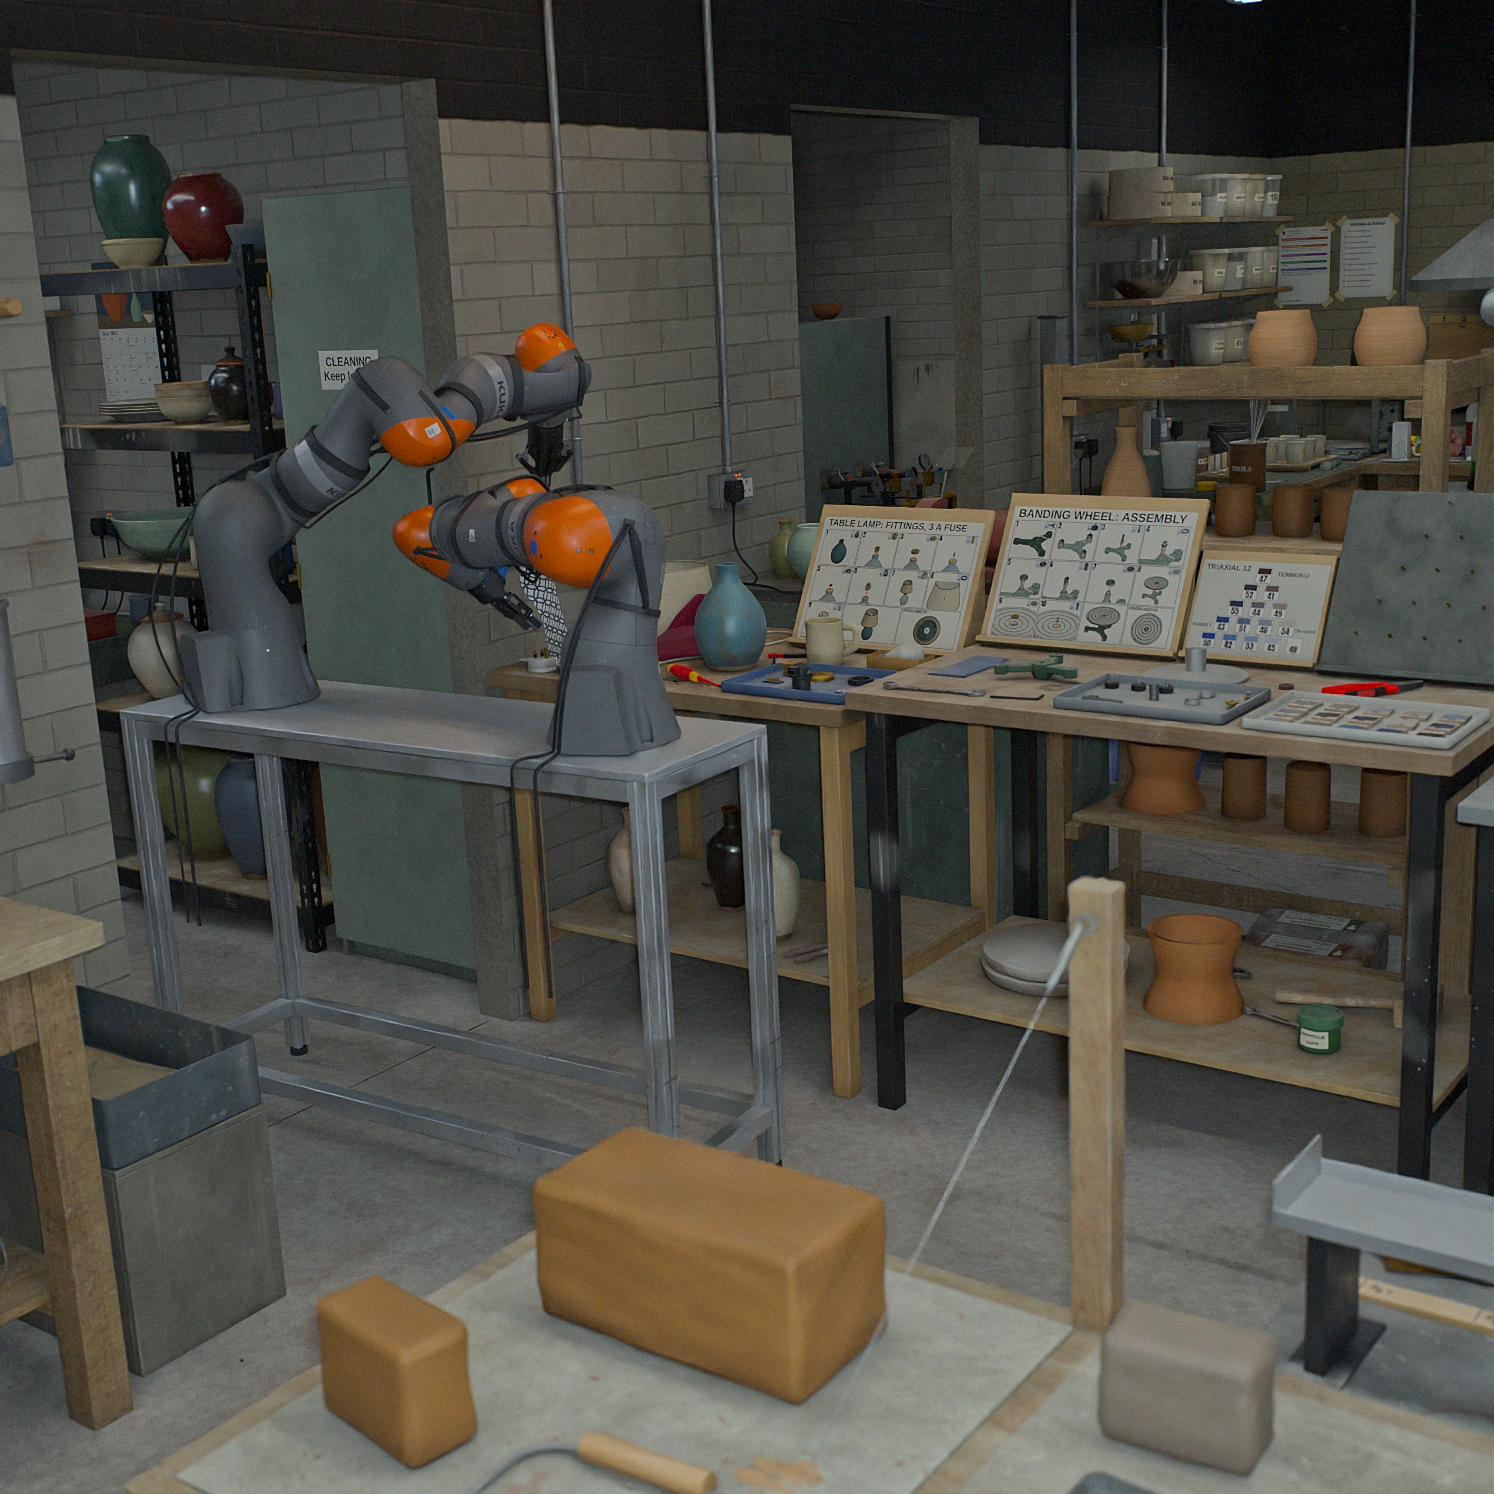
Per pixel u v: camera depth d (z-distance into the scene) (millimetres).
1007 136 5952
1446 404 3793
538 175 4286
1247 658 3776
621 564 3316
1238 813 4410
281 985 4334
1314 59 7467
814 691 3929
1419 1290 2006
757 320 5004
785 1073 4147
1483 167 7195
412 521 4008
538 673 4254
